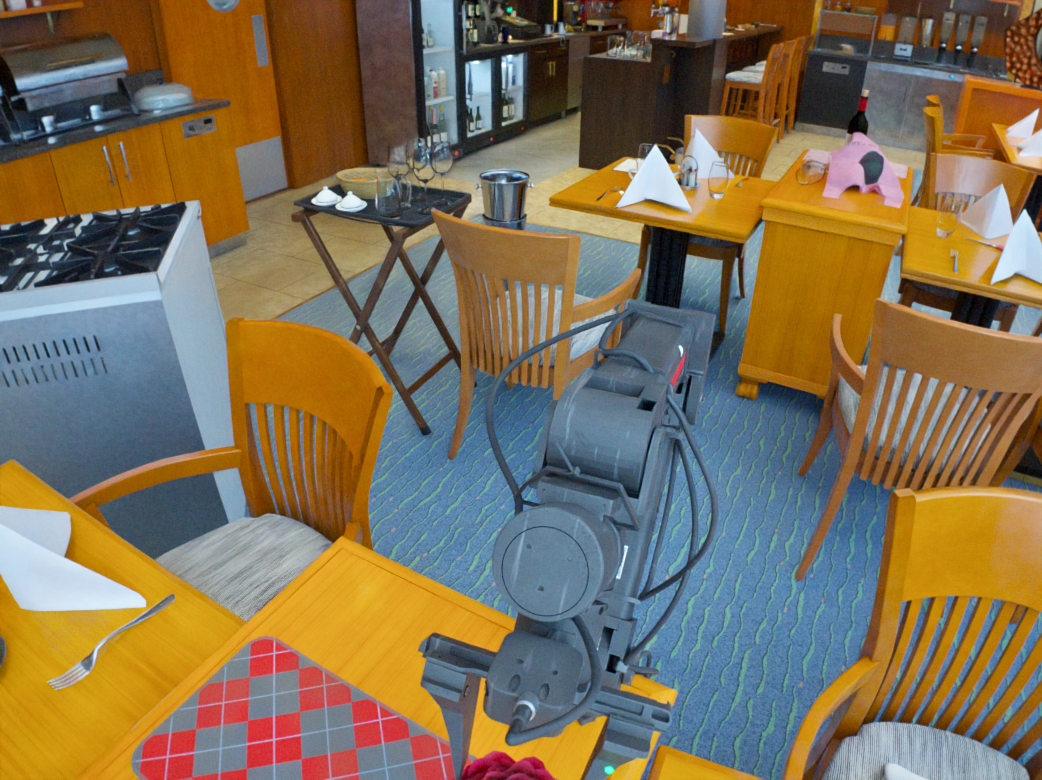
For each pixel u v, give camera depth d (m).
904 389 1.556
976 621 0.953
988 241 2.286
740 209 2.477
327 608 0.785
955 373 1.439
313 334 1.288
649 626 1.793
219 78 4.390
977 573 0.928
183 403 1.621
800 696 1.600
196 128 3.577
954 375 1.444
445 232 1.938
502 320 2.024
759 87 5.829
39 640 0.844
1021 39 4.343
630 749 0.395
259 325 1.324
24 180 2.842
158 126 3.374
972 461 1.599
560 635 0.409
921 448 1.676
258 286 3.640
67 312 1.423
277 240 4.245
